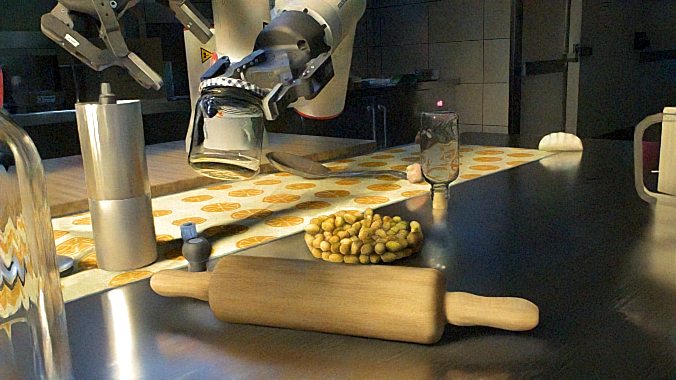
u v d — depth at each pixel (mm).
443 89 3693
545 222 568
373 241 480
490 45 3549
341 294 336
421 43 3893
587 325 356
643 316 365
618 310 374
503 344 337
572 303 387
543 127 3873
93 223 479
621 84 4424
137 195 476
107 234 474
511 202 648
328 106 848
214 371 322
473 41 3623
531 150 965
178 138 2699
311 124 2905
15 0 2592
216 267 368
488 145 1043
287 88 601
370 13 4109
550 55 3818
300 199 702
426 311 320
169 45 2992
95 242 483
